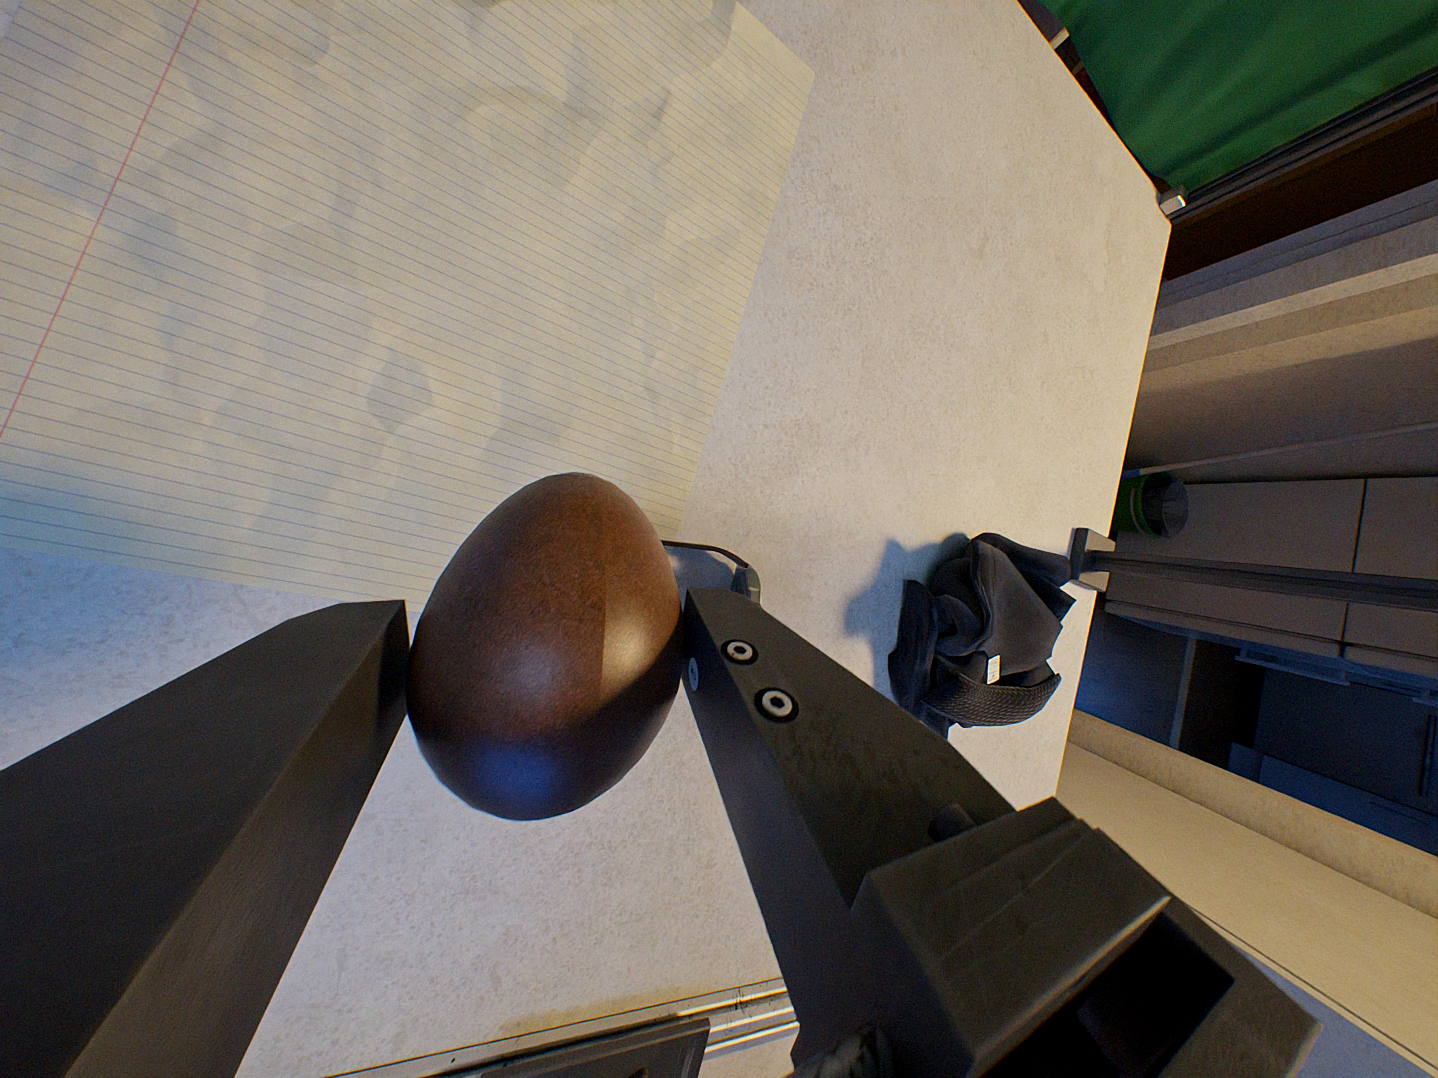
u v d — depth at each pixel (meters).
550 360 0.216
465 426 0.201
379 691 0.069
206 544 0.166
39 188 0.146
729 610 0.097
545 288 0.213
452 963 0.208
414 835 0.199
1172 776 0.848
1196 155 0.439
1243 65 0.360
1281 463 1.458
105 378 0.153
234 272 0.166
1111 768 0.880
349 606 0.074
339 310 0.180
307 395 0.177
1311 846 0.686
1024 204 0.371
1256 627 1.485
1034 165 0.375
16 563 0.147
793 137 0.270
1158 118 0.409
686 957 0.262
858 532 0.306
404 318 0.190
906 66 0.308
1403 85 0.342
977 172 0.344
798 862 0.052
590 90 0.218
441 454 0.197
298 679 0.057
